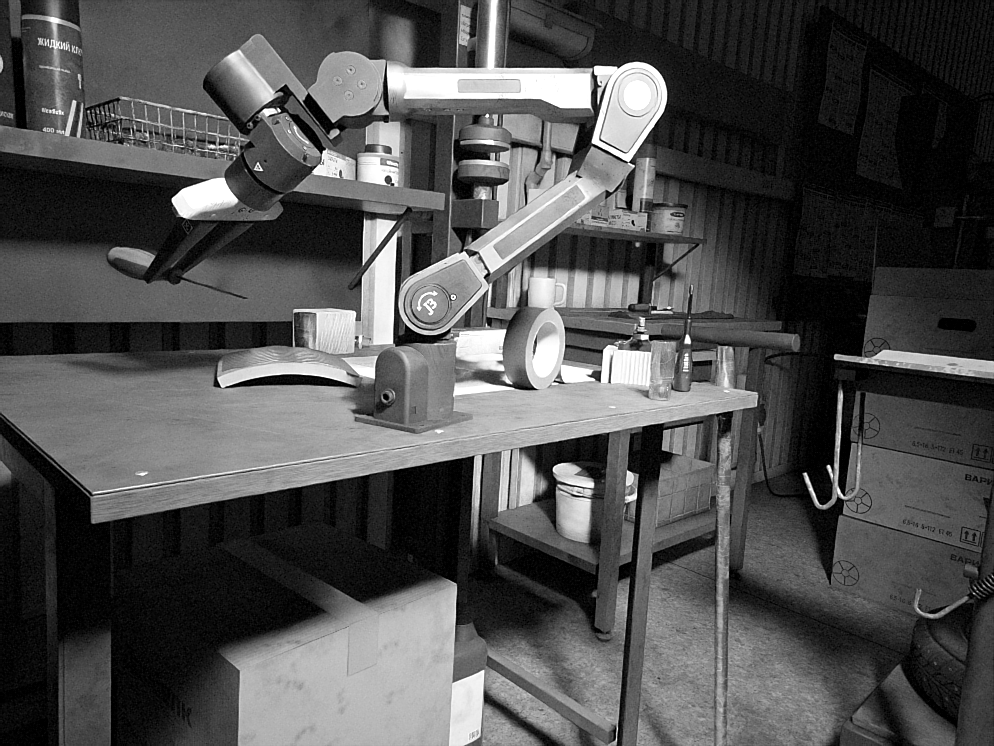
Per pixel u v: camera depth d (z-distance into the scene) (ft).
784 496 10.996
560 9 6.500
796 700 5.662
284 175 2.300
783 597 7.485
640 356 3.596
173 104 3.923
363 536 6.648
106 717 2.162
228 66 2.183
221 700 2.835
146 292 3.961
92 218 3.741
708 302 10.001
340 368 3.051
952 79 14.861
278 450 2.006
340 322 4.101
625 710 4.094
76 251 3.714
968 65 15.399
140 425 2.208
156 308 4.007
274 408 2.559
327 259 4.664
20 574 4.814
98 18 3.644
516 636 6.354
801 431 12.648
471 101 2.321
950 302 6.927
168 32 3.861
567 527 6.918
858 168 11.924
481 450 2.352
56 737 2.102
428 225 5.880
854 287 12.586
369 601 3.299
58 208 3.637
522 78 2.326
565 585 7.440
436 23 6.286
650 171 7.693
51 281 3.660
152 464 1.814
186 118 3.976
